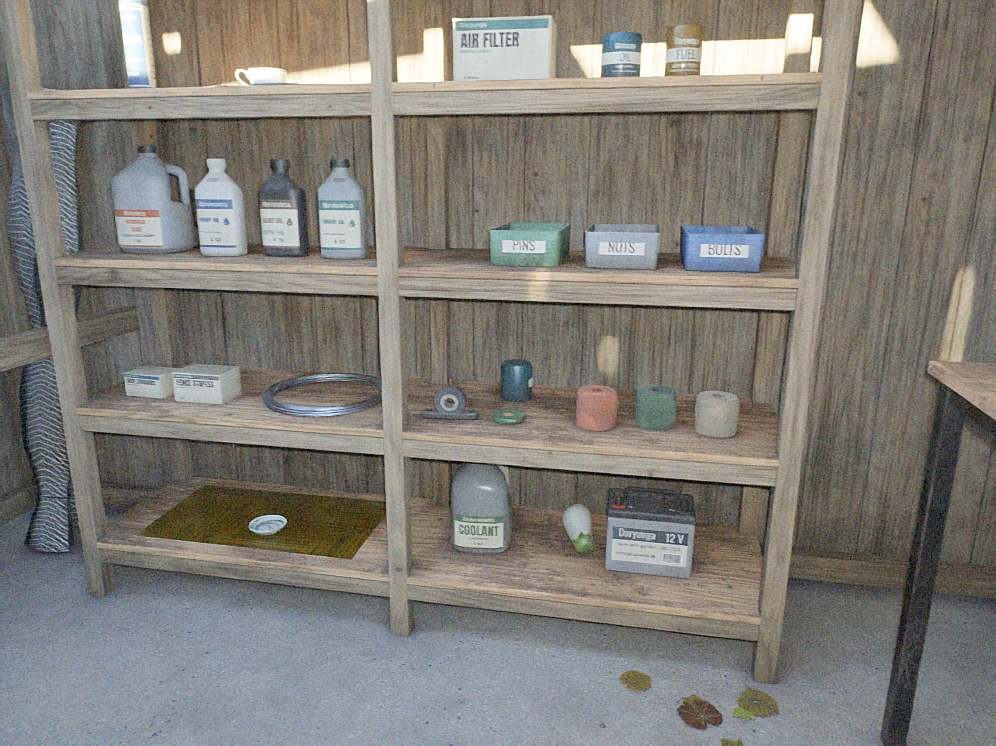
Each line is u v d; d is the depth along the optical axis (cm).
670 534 168.5
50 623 180.4
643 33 174.9
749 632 157.5
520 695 155.8
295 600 190.2
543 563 177.6
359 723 147.9
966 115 165.8
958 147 167.7
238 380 187.0
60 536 212.4
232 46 195.9
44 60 207.9
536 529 194.5
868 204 174.5
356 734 145.0
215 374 179.2
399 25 185.8
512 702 153.8
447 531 193.4
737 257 145.0
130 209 174.2
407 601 173.1
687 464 150.7
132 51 162.8
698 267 147.1
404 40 186.5
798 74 128.5
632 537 170.6
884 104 168.5
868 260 177.6
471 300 200.5
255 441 170.4
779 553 151.4
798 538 198.9
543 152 186.6
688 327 190.5
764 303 139.6
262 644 172.5
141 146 175.2
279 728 146.5
